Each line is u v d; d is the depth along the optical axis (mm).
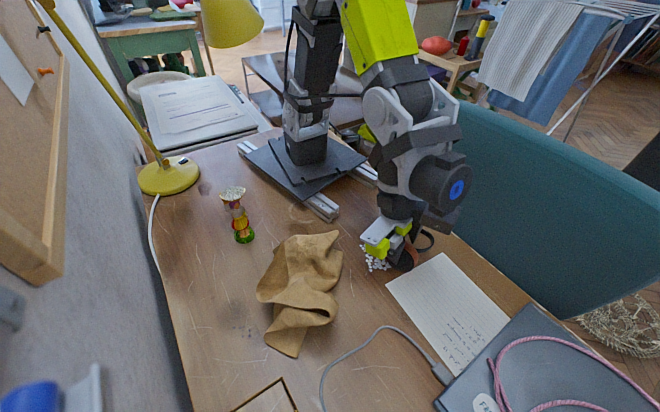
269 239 500
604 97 2835
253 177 622
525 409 315
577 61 1343
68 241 252
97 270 284
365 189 605
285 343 367
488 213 476
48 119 289
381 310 413
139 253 458
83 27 963
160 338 382
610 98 2822
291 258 454
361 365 360
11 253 161
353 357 366
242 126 766
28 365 154
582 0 1382
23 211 184
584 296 402
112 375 230
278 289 410
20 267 169
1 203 167
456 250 496
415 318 406
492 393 325
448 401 318
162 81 1292
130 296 341
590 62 1641
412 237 466
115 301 294
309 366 357
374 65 295
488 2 3376
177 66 1600
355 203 573
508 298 434
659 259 310
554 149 357
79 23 909
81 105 497
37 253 171
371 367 359
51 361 171
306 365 358
